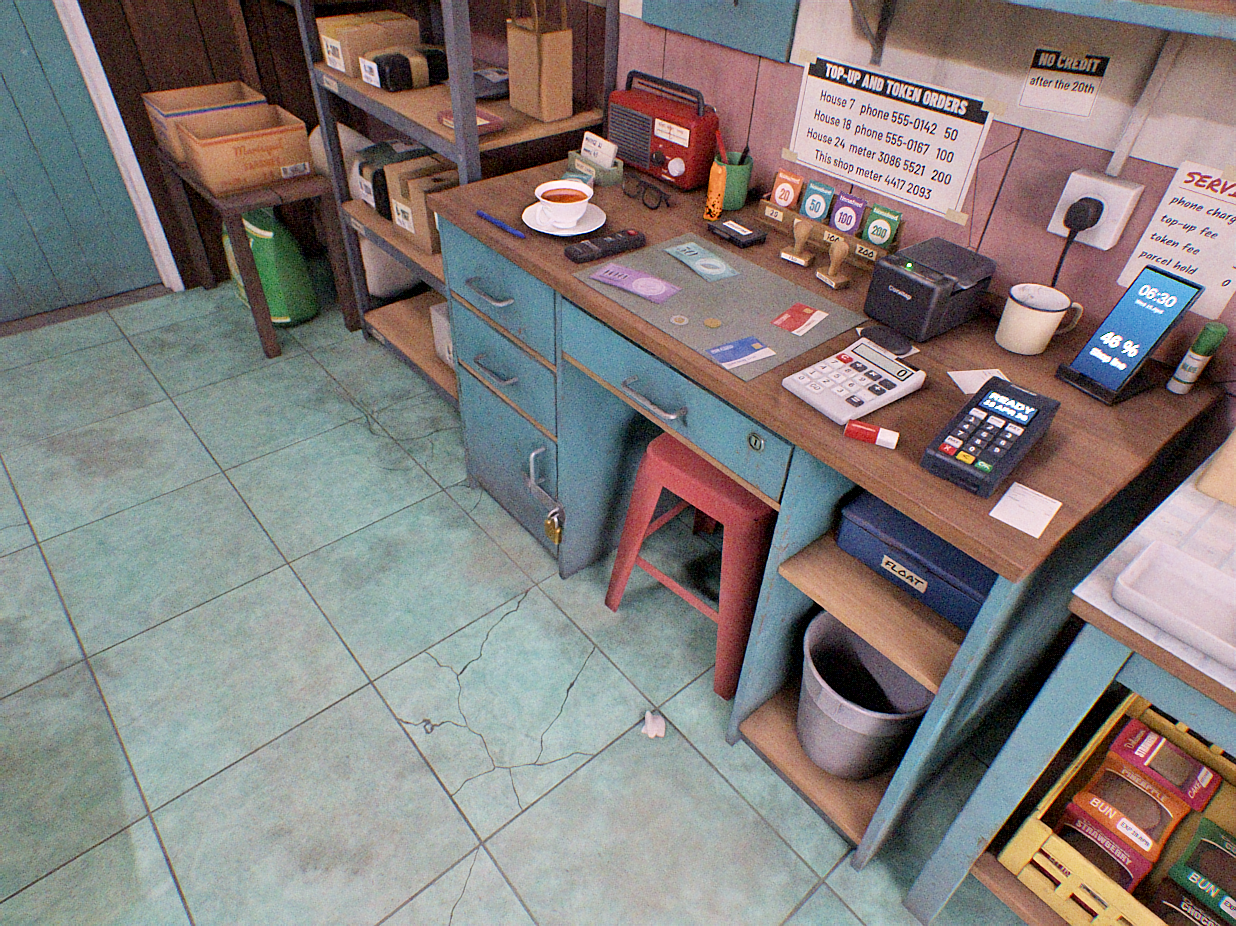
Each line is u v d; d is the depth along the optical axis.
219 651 1.603
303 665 1.583
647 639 1.657
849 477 0.949
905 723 1.215
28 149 2.318
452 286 1.606
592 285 1.250
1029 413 0.940
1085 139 1.096
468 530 1.884
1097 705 1.323
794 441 0.997
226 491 1.960
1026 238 1.206
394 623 1.668
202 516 1.892
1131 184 1.064
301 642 1.625
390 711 1.513
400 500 1.955
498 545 1.851
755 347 1.122
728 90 1.521
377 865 1.300
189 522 1.875
